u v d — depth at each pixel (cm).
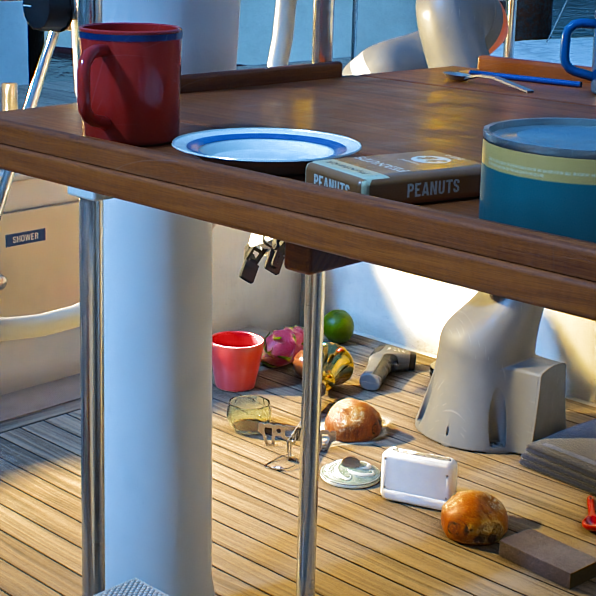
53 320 170.3
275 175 94.3
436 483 206.7
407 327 288.5
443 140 111.4
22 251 249.2
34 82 160.0
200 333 153.8
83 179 98.1
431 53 237.9
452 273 75.4
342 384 263.2
